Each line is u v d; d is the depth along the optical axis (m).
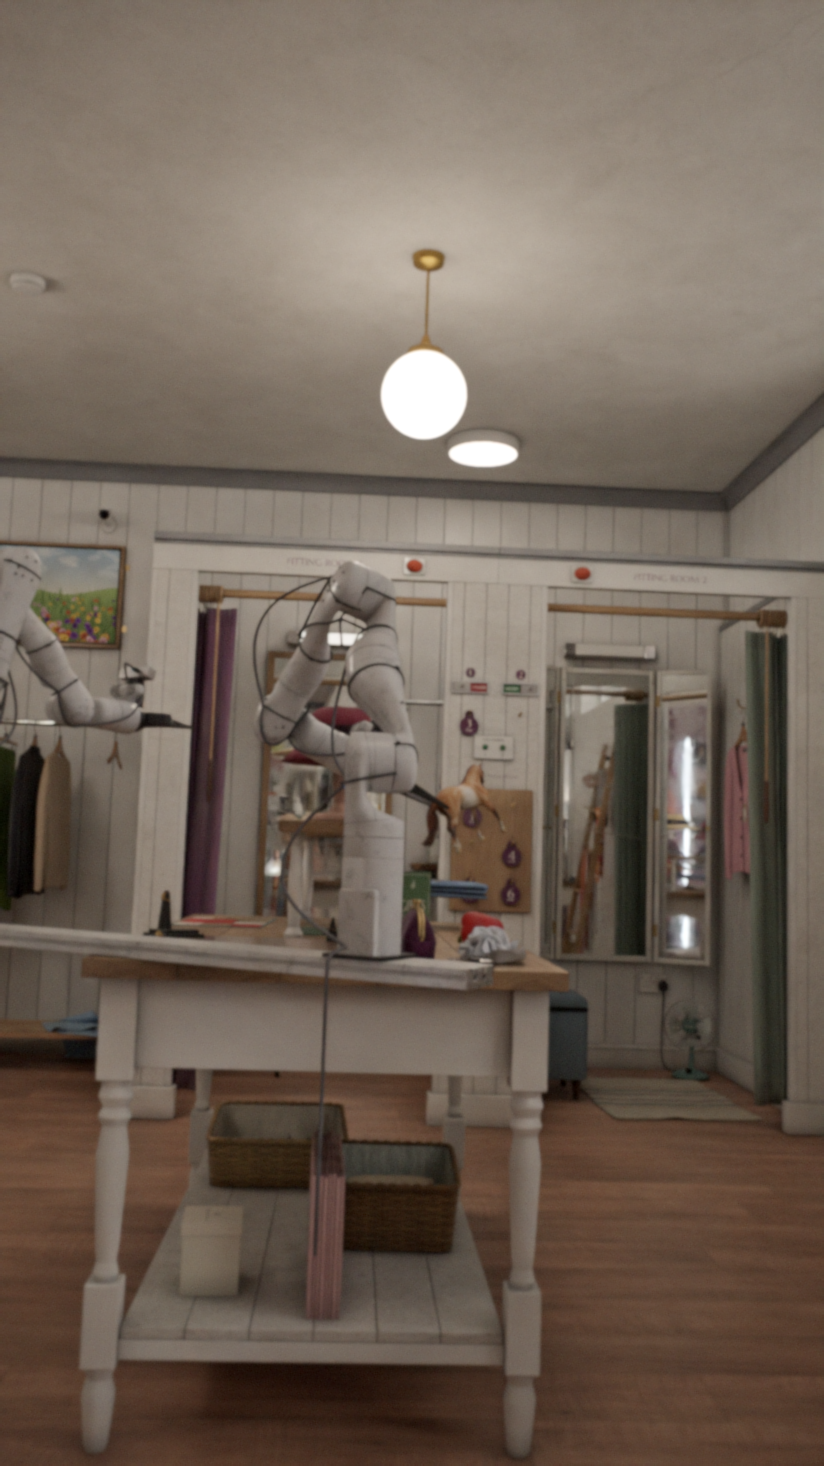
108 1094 1.939
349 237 3.554
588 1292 2.669
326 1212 1.991
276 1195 2.678
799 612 4.537
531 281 3.786
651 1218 3.243
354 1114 4.407
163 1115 4.216
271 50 2.738
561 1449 1.954
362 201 3.356
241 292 3.928
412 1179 2.578
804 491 4.908
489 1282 2.710
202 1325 1.935
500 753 4.414
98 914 5.554
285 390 4.749
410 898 2.424
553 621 5.806
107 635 5.660
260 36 2.693
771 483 5.309
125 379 4.694
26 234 3.603
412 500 5.834
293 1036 1.977
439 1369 2.242
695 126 2.965
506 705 4.445
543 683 4.459
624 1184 3.576
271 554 4.458
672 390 4.616
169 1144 3.868
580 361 4.377
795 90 2.816
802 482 4.934
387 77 2.819
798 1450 1.980
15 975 5.507
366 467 5.658
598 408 4.824
